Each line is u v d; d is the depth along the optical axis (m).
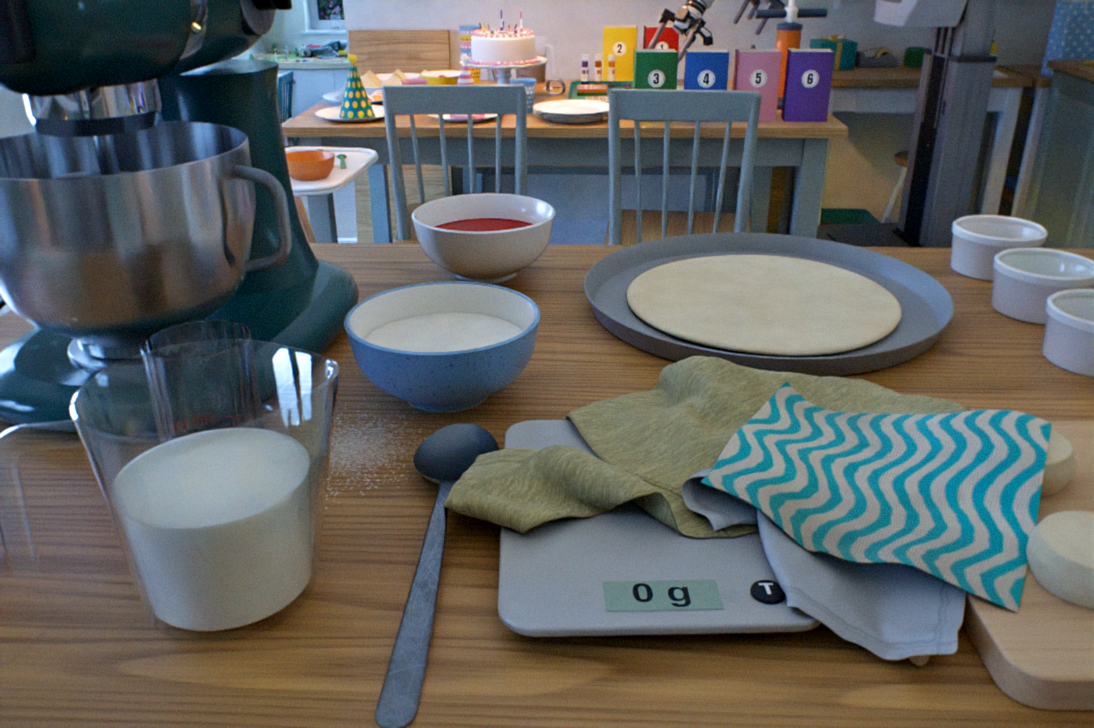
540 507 0.551
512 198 1.033
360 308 0.736
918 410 0.662
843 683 0.455
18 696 0.452
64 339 0.756
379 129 2.595
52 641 0.487
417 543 0.562
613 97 2.331
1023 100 3.720
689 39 2.736
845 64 3.524
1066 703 0.435
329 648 0.480
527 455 0.613
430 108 2.437
